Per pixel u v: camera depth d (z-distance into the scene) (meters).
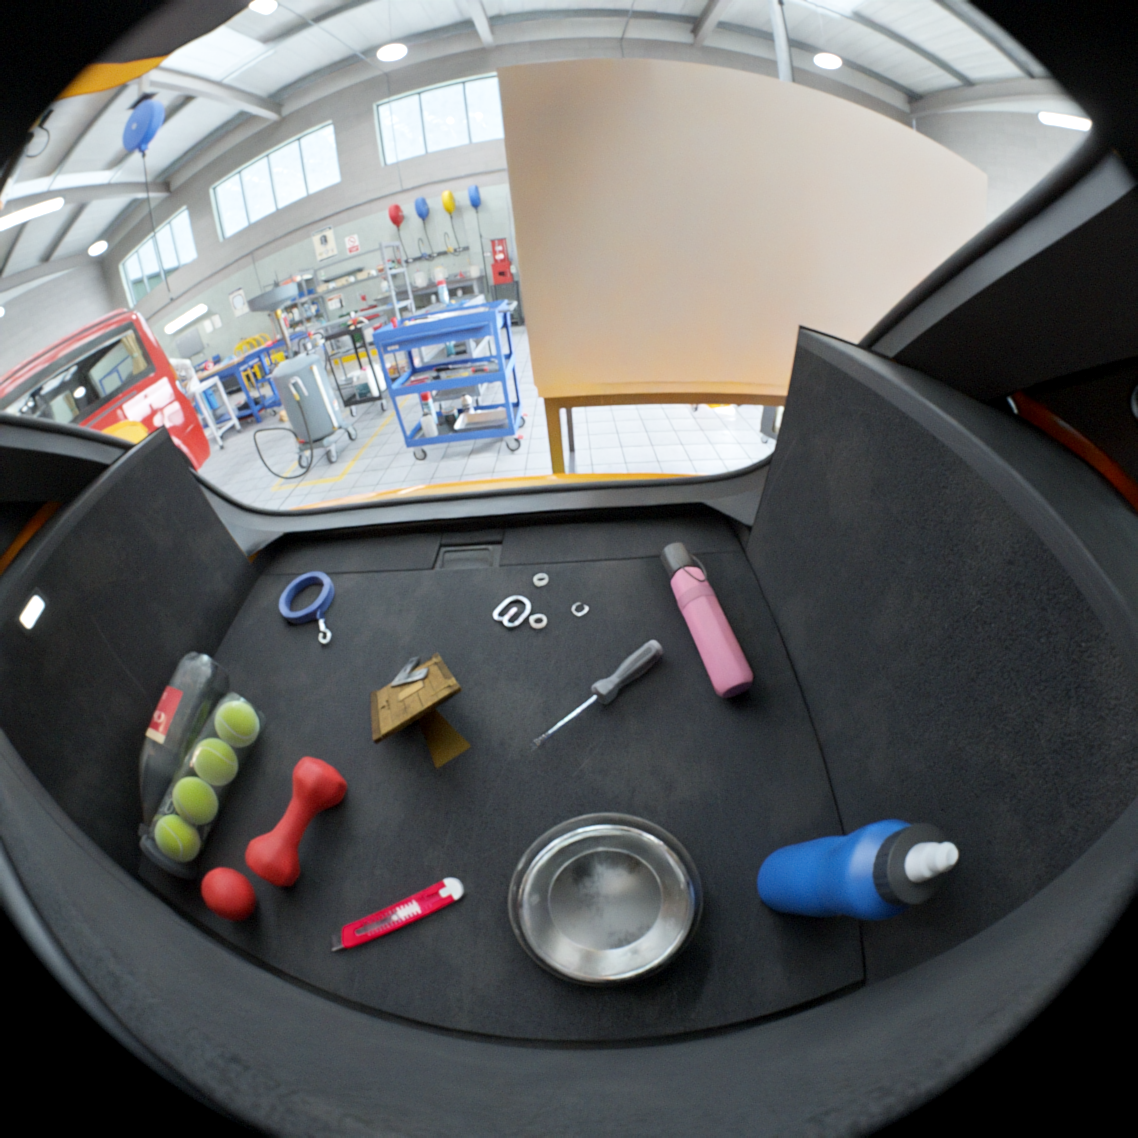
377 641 0.528
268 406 3.805
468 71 2.898
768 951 0.198
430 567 0.640
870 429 0.279
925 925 0.115
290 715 0.431
